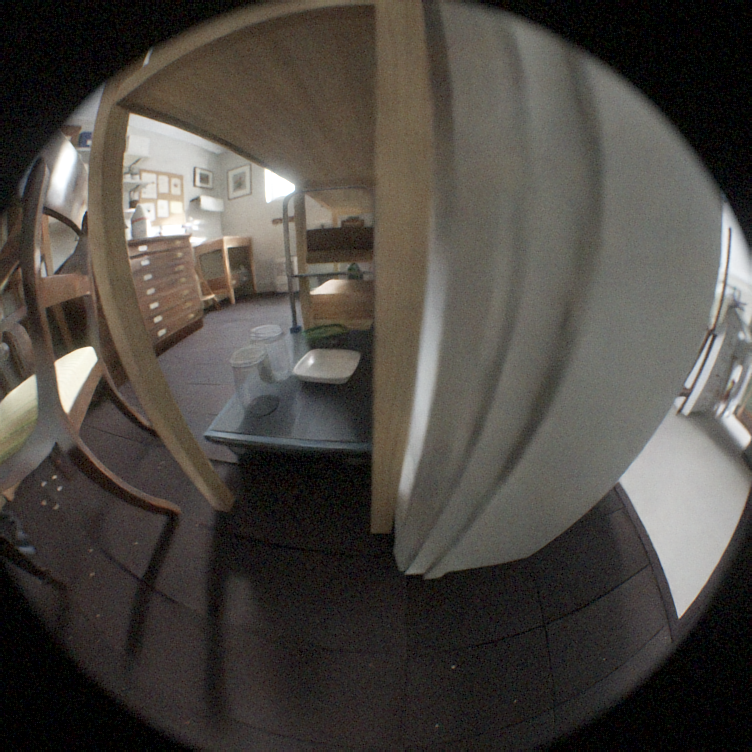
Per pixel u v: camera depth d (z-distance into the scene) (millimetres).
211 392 916
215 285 2445
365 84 180
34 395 140
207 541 397
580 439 148
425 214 149
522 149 57
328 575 374
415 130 107
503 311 107
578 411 117
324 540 441
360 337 998
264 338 608
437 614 298
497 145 61
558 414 118
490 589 323
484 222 94
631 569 226
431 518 232
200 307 1685
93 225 117
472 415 146
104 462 508
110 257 156
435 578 363
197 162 1562
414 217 151
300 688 166
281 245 2755
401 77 73
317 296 1199
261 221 2540
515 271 94
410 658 226
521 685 125
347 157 550
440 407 182
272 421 546
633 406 126
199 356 1249
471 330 128
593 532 361
